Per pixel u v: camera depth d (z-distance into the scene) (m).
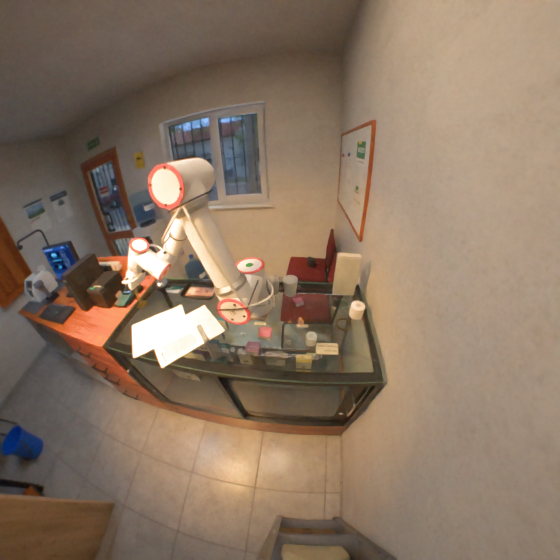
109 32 0.352
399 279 0.604
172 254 0.746
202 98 1.354
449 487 0.200
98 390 1.311
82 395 1.224
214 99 1.369
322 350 1.053
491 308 0.229
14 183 0.907
